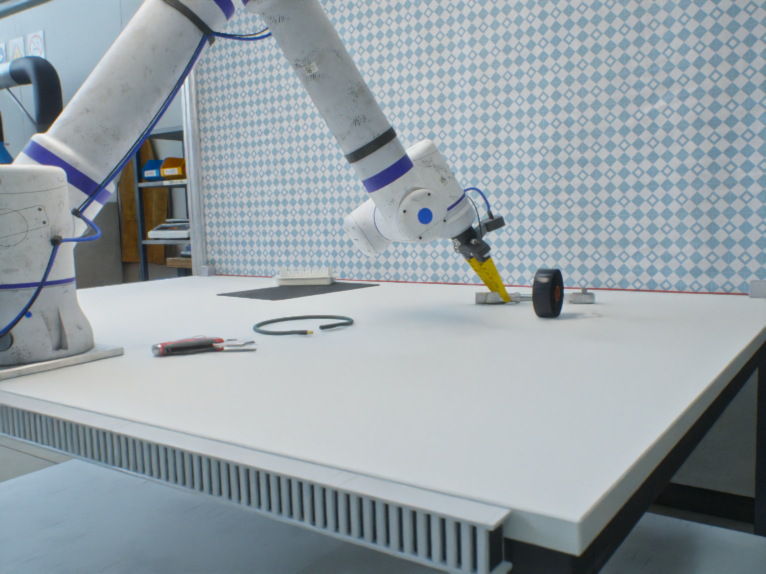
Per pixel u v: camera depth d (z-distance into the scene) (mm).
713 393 857
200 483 674
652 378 875
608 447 633
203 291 2059
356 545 1338
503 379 895
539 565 521
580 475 570
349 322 1352
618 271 1764
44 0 5104
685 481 2227
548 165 1827
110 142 1234
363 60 2121
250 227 2473
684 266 1665
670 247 1682
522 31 1833
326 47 1211
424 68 2007
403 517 538
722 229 1614
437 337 1202
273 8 1190
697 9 1591
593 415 730
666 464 722
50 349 1043
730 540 1561
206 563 1535
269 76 2344
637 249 1731
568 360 991
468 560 508
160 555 1578
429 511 522
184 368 1021
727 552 1508
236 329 1355
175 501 1875
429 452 635
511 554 535
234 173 2484
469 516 508
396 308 1572
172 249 4194
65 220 1090
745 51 1550
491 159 1924
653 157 1685
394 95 2079
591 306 1505
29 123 4982
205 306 1715
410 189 1283
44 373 1019
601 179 1761
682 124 1635
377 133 1255
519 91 1857
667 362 959
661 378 874
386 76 2087
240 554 1570
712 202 1617
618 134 1726
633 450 624
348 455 635
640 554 1512
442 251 2043
